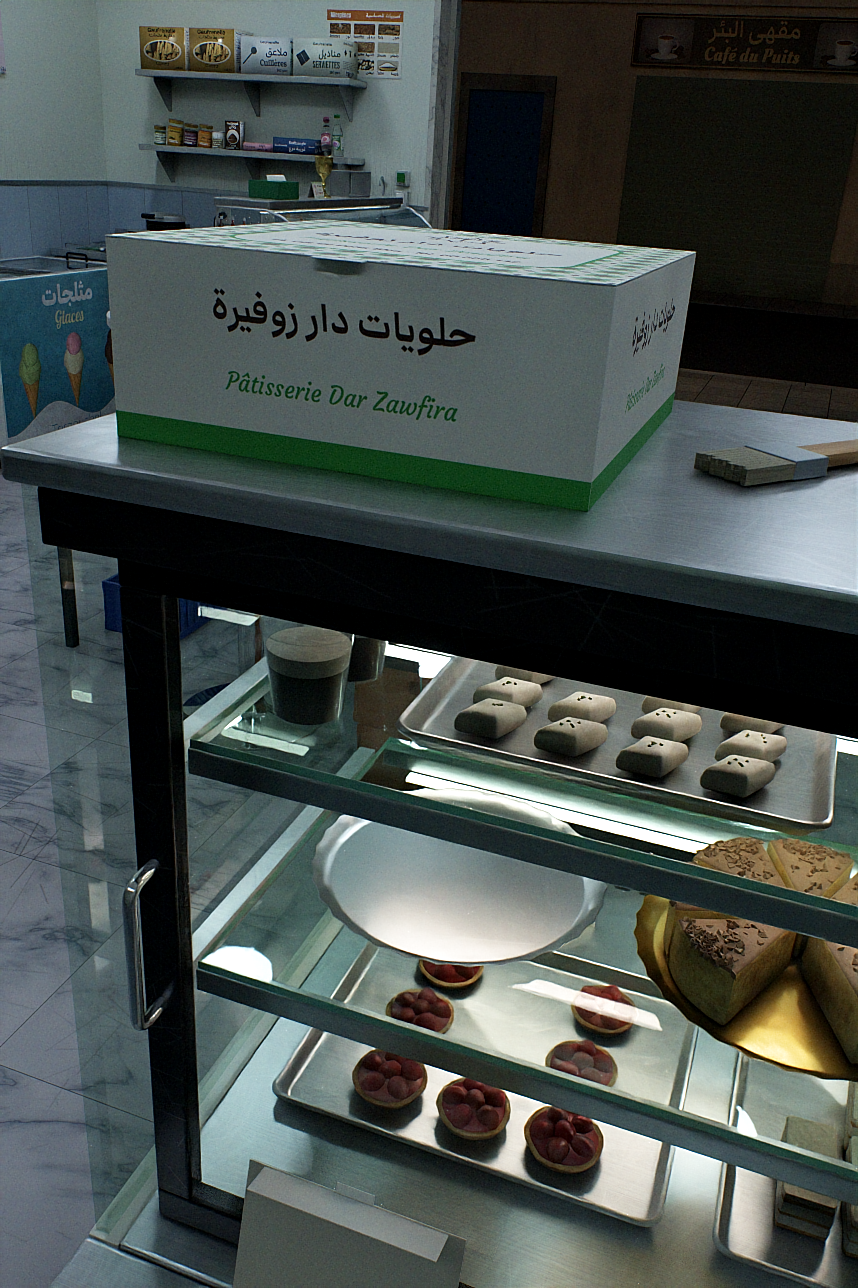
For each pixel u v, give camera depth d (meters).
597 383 0.522
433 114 5.509
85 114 5.997
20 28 5.429
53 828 2.489
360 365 0.561
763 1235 0.898
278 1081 0.996
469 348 0.537
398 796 0.720
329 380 0.570
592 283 0.506
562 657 0.565
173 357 0.597
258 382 0.585
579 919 0.919
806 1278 0.847
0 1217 1.594
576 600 0.514
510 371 0.535
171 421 0.613
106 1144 1.720
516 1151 0.960
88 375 5.446
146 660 0.663
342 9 5.476
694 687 0.545
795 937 0.886
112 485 0.576
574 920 0.919
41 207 5.817
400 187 5.708
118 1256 0.849
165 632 0.654
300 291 0.557
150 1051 0.803
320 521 0.541
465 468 0.562
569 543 0.502
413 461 0.571
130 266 0.585
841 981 0.801
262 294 0.565
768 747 0.765
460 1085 1.002
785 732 0.825
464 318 0.533
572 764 0.762
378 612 0.593
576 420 0.532
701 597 0.487
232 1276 0.835
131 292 0.591
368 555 0.544
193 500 0.562
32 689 3.100
